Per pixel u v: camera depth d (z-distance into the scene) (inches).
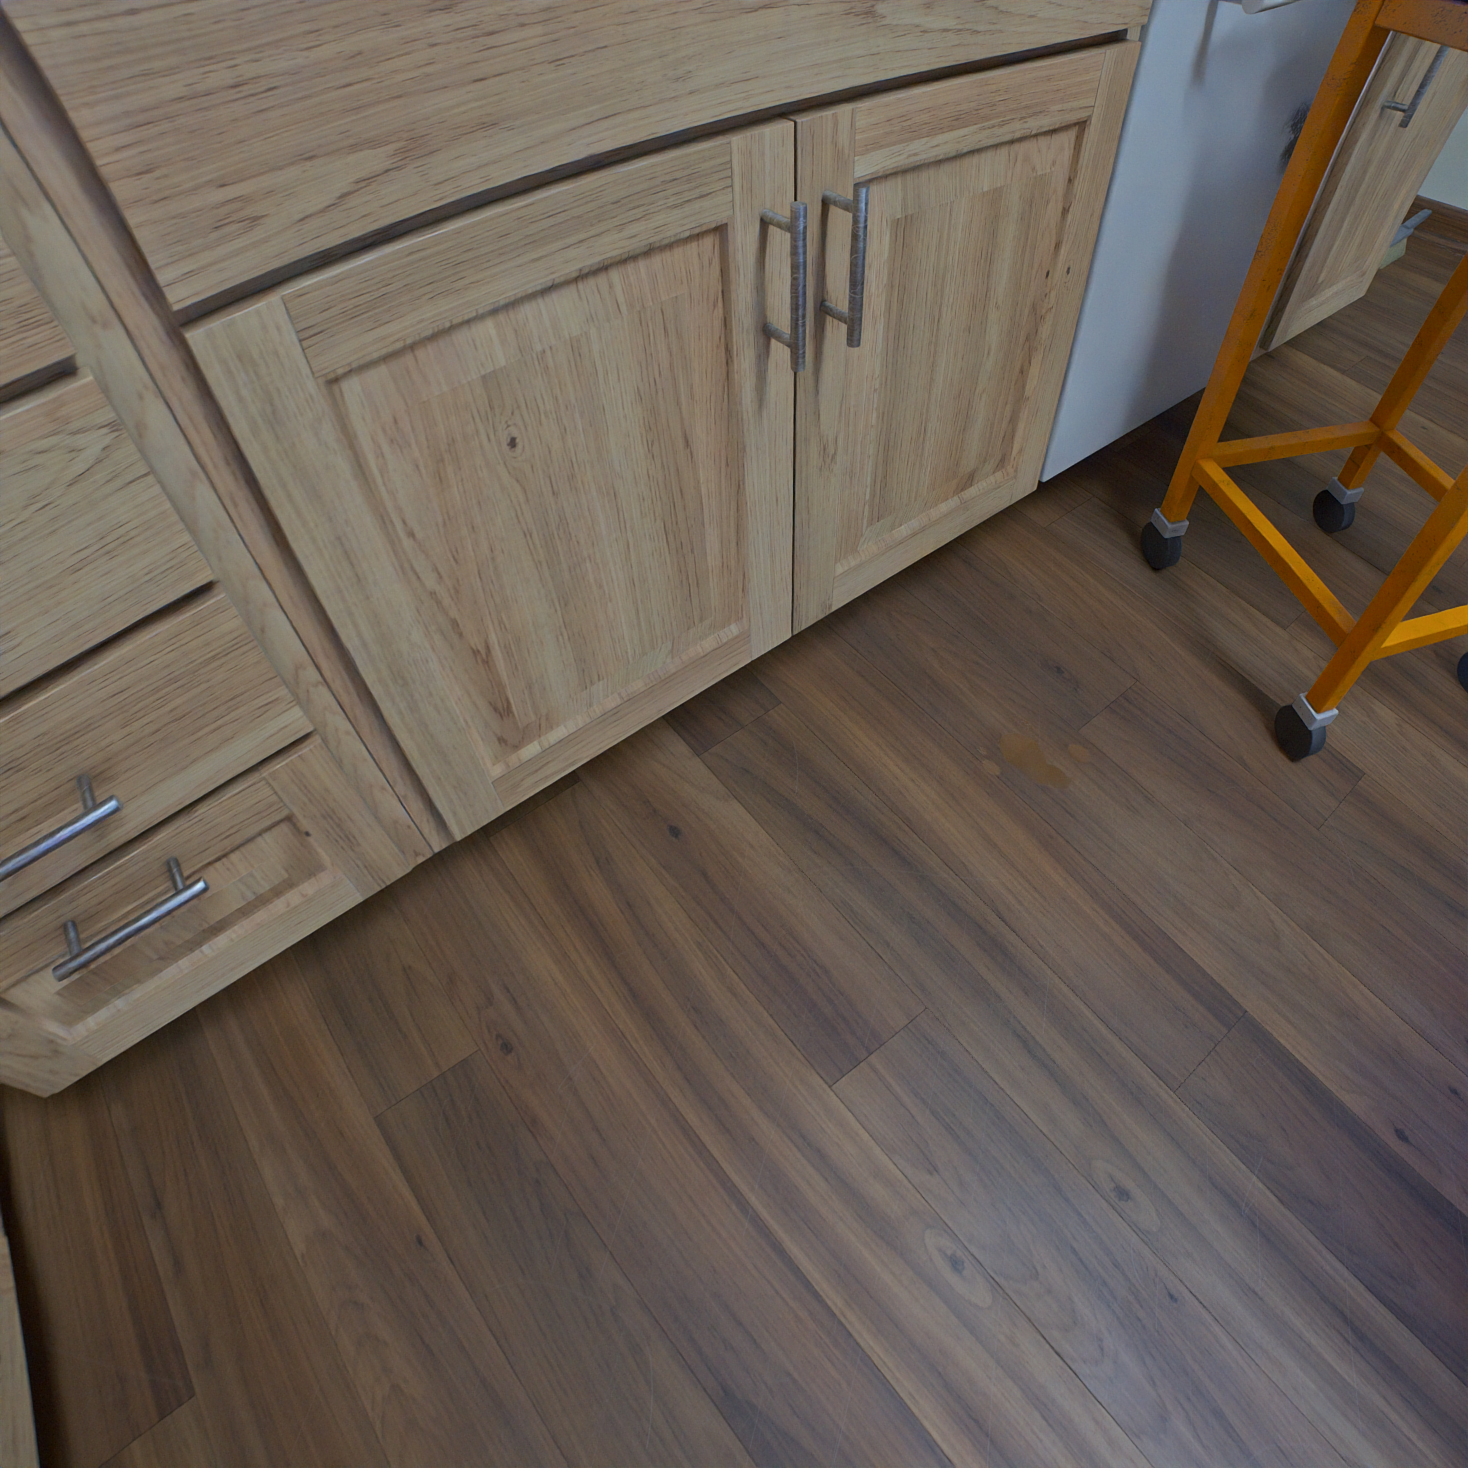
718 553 33.08
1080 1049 33.20
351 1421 26.25
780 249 25.03
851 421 32.89
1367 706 42.36
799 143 22.79
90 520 17.73
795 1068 33.49
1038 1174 30.48
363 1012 35.32
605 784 41.68
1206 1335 26.68
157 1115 32.61
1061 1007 34.28
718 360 26.98
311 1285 28.87
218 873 27.30
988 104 25.72
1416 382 41.50
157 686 21.49
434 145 17.25
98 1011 27.57
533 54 17.12
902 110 23.99
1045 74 26.21
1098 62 27.22
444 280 19.57
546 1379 27.05
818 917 37.26
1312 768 40.29
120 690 20.82
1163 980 34.61
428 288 19.46
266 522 21.53
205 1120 32.52
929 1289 28.36
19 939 23.27
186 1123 32.44
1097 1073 32.57
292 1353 27.50
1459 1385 25.34
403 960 36.70
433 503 23.73
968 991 34.96
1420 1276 27.16
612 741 36.39
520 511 25.83
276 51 14.32
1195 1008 33.78
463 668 28.84
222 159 14.95
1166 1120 31.23
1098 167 31.02
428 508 23.78
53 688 19.60
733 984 35.66
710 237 23.66
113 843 23.53
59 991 25.54
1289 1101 31.18
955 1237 29.37
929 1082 32.86
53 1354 27.49
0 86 12.94
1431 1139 29.80
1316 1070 31.78
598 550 28.93
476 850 39.82
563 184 19.94
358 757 29.03
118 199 14.31
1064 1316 27.46
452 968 36.44
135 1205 30.48
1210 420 40.38
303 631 24.45
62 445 16.37
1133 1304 27.48
